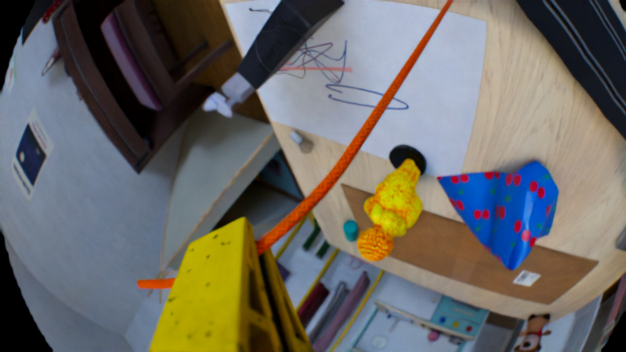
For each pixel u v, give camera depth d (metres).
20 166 0.708
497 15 0.172
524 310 0.537
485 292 0.579
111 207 1.747
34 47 0.555
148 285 0.070
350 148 0.081
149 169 2.042
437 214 0.448
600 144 0.161
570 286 0.330
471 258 0.484
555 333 0.646
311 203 0.073
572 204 0.240
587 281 0.284
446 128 0.305
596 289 0.265
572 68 0.142
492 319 2.388
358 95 0.349
